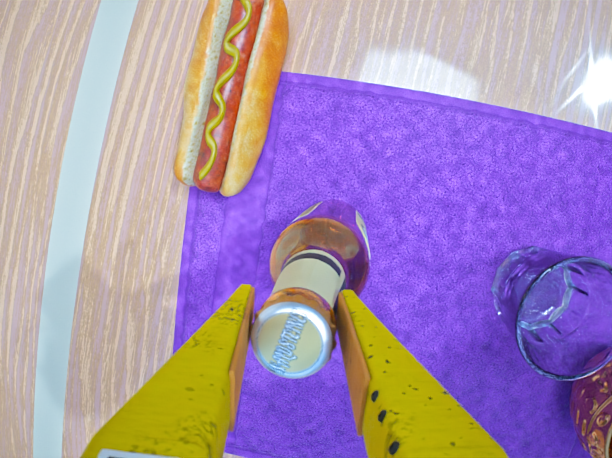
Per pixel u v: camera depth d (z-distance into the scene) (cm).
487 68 33.0
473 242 34.4
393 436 7.7
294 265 17.4
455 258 34.7
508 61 32.7
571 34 31.7
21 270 40.0
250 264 36.7
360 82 33.9
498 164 33.4
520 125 32.8
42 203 38.8
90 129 37.3
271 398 38.0
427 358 36.0
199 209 36.6
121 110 36.8
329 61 34.3
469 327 35.3
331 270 17.6
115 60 36.3
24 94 37.7
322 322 12.8
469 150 33.6
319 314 12.9
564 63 32.1
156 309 38.6
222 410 8.6
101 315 39.4
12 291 40.4
